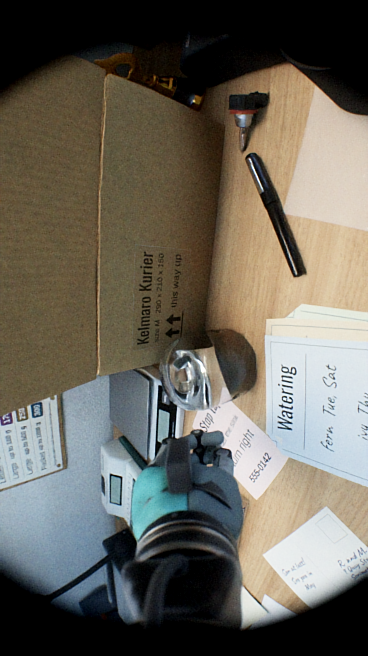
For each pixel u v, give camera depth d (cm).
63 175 19.6
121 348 28.9
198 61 23.9
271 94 24.3
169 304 31.4
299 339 25.9
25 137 16.6
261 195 25.8
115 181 23.5
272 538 31.1
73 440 61.8
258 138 26.4
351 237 21.2
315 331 24.6
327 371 24.1
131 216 25.5
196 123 26.9
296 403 26.9
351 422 22.7
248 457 32.9
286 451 28.3
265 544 32.1
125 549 60.0
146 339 30.6
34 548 62.5
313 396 25.3
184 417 42.5
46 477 59.7
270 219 25.6
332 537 24.8
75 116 18.9
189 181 28.5
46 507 61.8
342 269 22.2
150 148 24.6
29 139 16.8
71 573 73.9
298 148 23.4
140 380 44.2
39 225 19.2
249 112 24.0
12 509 55.8
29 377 21.4
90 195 22.0
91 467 67.5
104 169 22.6
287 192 25.0
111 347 28.0
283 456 28.9
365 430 21.8
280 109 24.0
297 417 26.9
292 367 26.8
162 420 43.2
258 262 28.7
